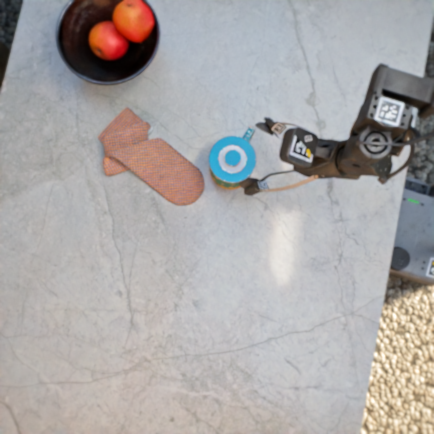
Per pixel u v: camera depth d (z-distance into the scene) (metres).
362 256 0.991
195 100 1.018
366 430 1.683
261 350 0.974
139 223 0.995
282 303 0.983
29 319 0.978
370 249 0.993
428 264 1.573
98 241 0.992
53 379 0.968
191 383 0.968
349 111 1.017
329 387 0.969
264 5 1.036
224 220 0.996
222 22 1.033
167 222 0.996
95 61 1.002
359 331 0.979
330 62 1.026
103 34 0.941
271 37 1.030
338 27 1.033
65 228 0.994
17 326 0.976
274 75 1.023
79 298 0.982
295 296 0.984
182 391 0.967
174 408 0.964
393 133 0.641
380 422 1.685
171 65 1.024
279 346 0.975
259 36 1.030
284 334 0.977
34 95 1.017
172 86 1.020
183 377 0.969
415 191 1.650
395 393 1.694
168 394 0.966
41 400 0.964
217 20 1.033
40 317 0.978
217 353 0.974
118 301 0.981
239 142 0.905
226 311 0.981
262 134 1.012
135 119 1.009
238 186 0.969
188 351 0.974
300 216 0.998
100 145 1.009
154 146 0.994
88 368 0.970
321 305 0.983
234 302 0.982
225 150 0.903
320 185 1.004
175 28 1.031
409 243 1.578
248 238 0.994
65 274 0.986
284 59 1.026
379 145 0.635
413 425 1.685
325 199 1.001
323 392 0.968
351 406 0.966
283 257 0.991
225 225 0.996
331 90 1.021
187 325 0.978
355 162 0.688
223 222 0.996
